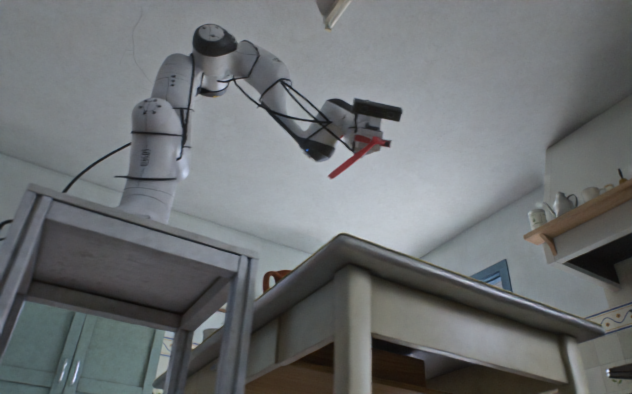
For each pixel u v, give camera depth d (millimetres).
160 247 883
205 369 1420
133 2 2471
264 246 4355
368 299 866
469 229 4126
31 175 3549
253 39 2632
